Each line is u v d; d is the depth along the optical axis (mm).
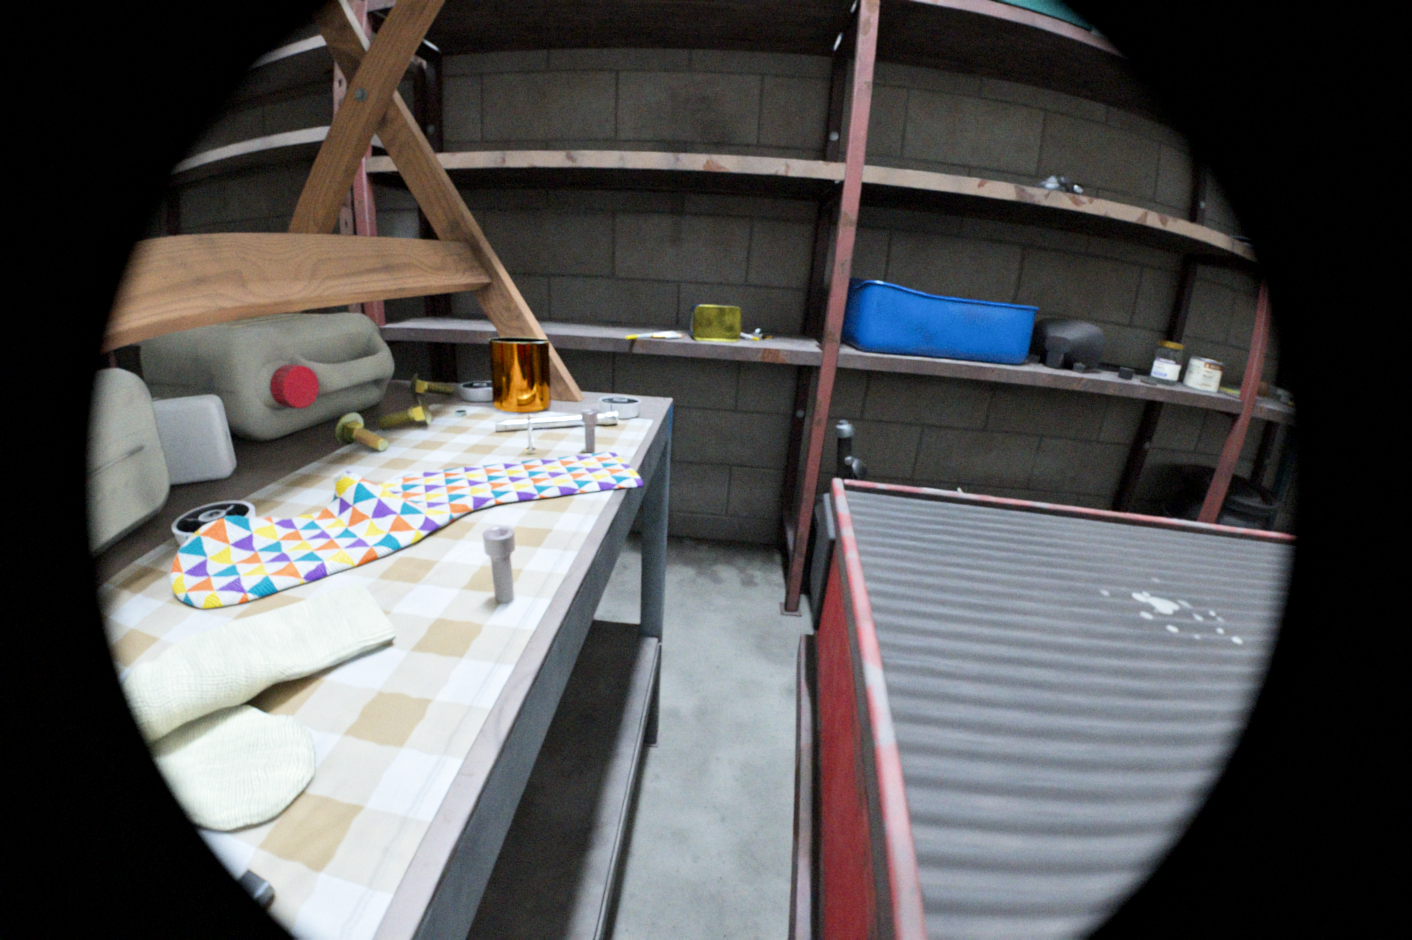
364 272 475
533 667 269
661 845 883
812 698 276
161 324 271
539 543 387
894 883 94
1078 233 1445
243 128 1504
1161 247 1426
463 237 709
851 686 168
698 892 807
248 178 1573
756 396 1740
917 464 1782
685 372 1728
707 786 1003
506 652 277
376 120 644
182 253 293
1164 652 165
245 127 1503
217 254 323
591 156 1142
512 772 238
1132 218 1082
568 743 745
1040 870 99
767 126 1439
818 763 232
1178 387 1267
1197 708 138
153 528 361
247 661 212
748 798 982
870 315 1257
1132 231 1295
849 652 181
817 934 166
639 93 1429
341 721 222
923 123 1398
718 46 1350
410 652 270
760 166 1125
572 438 620
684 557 1819
